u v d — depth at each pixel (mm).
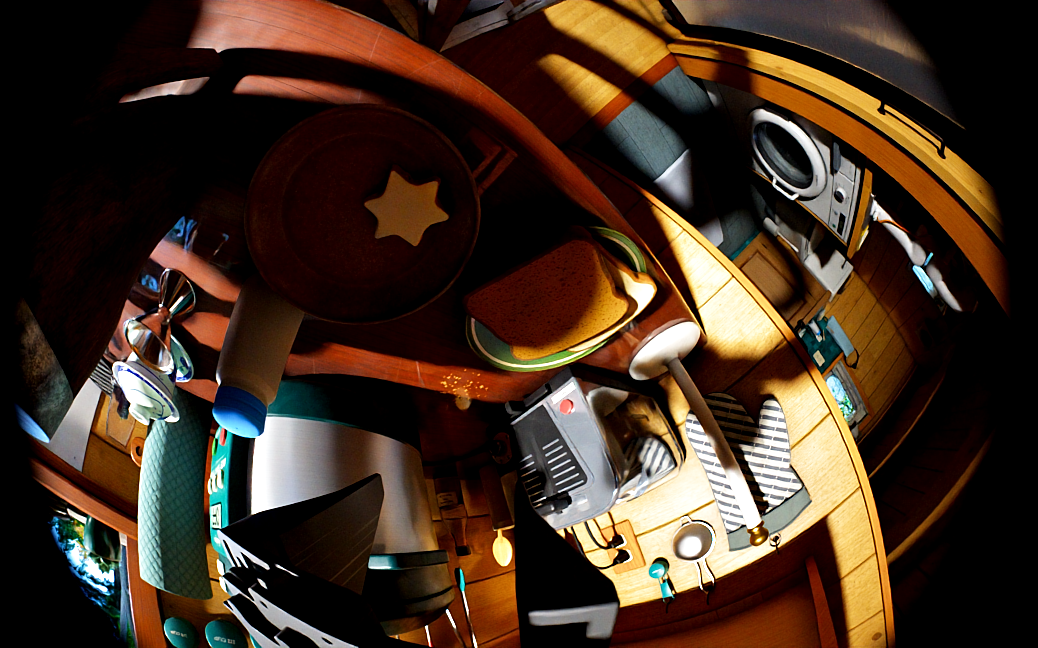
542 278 191
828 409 252
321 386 231
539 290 200
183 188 73
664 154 1090
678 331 370
